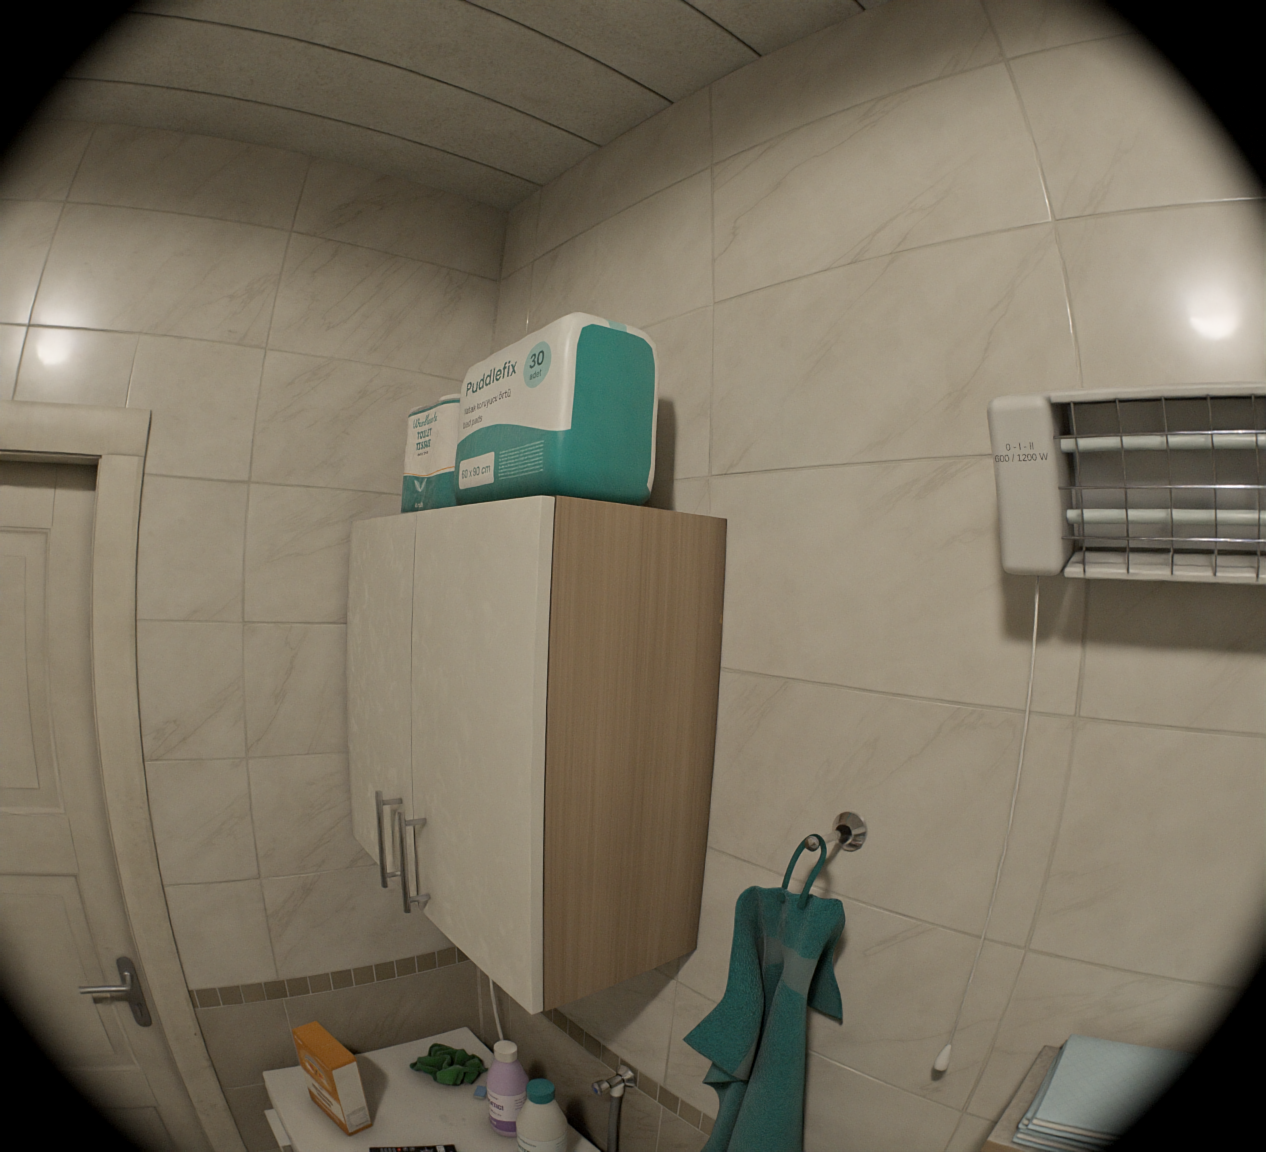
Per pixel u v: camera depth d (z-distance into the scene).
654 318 0.992
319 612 1.166
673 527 0.805
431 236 1.269
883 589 0.694
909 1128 0.561
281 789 1.108
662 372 0.975
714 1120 0.806
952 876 0.597
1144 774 0.451
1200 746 0.409
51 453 0.806
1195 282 0.401
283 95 0.848
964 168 0.588
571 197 1.189
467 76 0.880
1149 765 0.448
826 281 0.750
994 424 0.469
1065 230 0.506
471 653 0.787
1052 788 0.525
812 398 0.770
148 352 0.914
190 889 0.967
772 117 0.803
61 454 0.820
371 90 0.886
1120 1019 0.408
